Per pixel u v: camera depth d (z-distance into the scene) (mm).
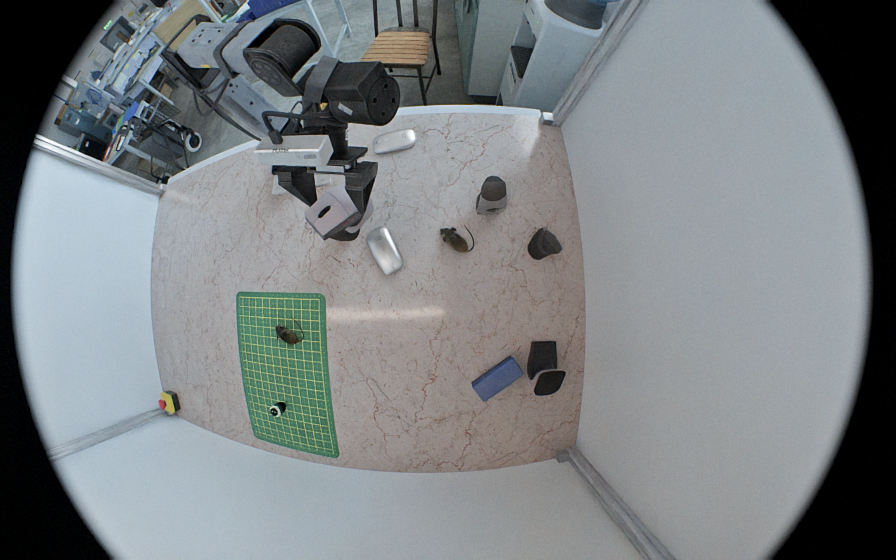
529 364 515
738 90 85
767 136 73
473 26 803
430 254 555
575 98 444
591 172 471
